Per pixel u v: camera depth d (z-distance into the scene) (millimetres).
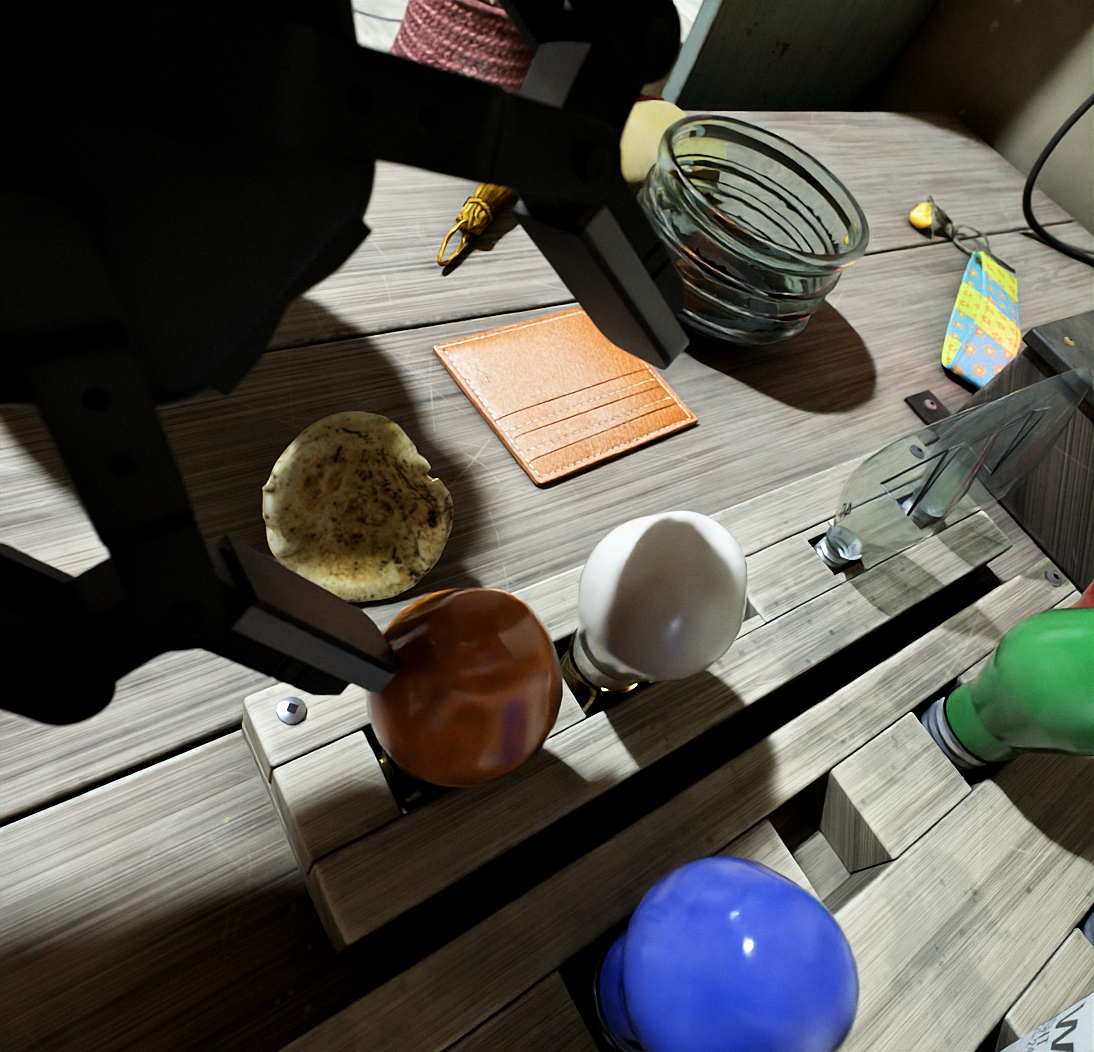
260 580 133
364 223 106
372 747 226
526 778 216
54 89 81
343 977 199
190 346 101
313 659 136
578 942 192
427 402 319
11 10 77
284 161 96
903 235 556
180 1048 181
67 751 208
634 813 248
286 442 286
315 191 100
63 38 80
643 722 238
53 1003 178
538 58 124
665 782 258
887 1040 203
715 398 382
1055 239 629
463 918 215
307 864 194
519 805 212
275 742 201
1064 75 677
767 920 138
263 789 218
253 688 232
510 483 309
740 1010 132
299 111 88
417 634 158
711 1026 135
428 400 320
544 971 186
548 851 233
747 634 271
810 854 251
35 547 235
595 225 125
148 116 86
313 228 102
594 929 195
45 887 190
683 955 141
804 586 293
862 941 216
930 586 315
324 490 243
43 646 108
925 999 212
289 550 243
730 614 190
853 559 302
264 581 134
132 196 90
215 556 131
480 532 291
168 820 206
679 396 373
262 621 127
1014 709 233
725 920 140
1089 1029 168
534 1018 180
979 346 459
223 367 105
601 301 144
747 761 236
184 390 104
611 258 129
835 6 673
